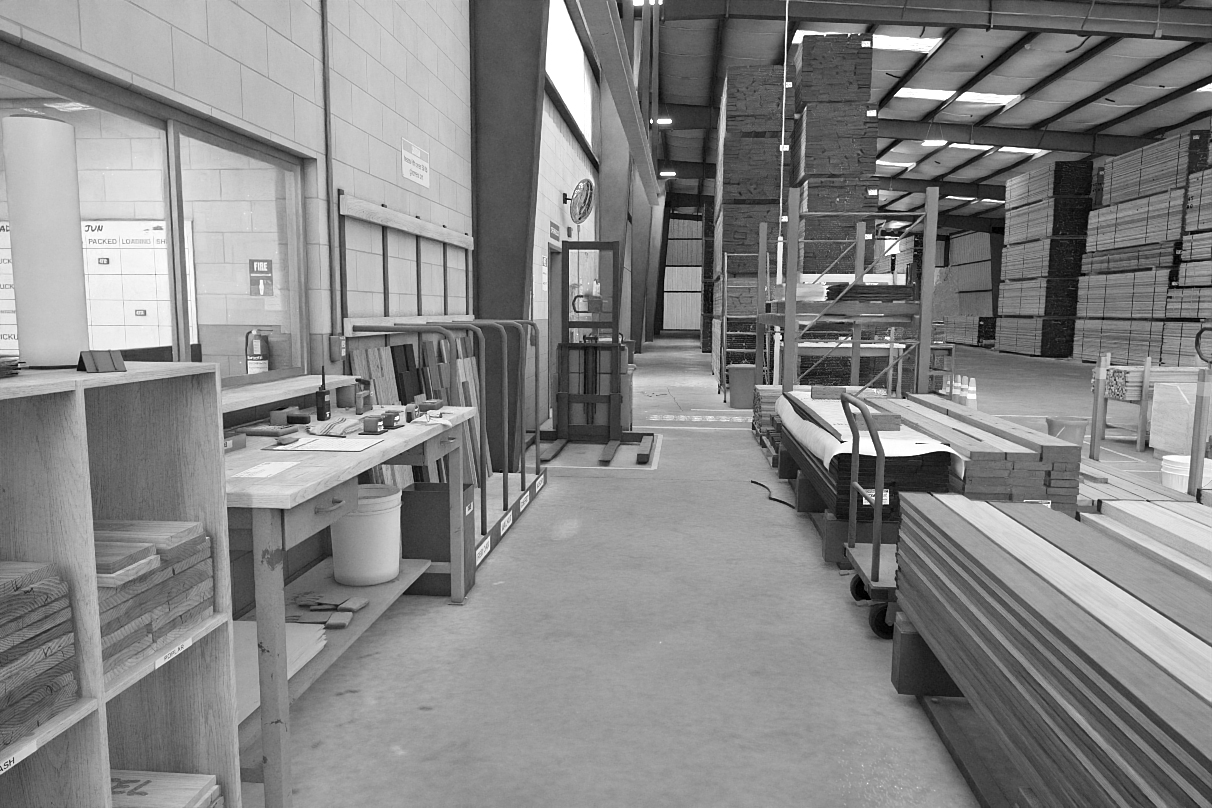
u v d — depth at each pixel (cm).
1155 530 249.4
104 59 229.4
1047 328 2353.7
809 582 402.4
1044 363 2130.8
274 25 322.7
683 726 262.6
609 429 800.9
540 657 313.6
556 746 250.0
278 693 201.8
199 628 172.9
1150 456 762.6
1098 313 2144.6
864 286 675.9
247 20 303.0
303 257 364.5
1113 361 2006.7
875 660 313.2
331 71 374.7
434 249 532.5
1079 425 548.8
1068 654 161.3
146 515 181.1
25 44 205.8
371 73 421.8
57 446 136.9
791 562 434.1
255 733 218.0
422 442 314.2
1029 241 2541.3
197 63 272.7
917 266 4197.9
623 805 220.5
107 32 230.4
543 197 931.2
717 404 1154.7
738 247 1306.0
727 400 1206.5
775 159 1282.4
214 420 177.0
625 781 231.7
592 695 283.1
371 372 417.2
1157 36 1387.4
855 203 1255.7
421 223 490.2
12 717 126.7
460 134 588.2
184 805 170.3
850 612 362.8
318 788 227.3
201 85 275.2
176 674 185.0
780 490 607.1
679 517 526.2
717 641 330.0
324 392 315.5
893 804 221.9
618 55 353.3
